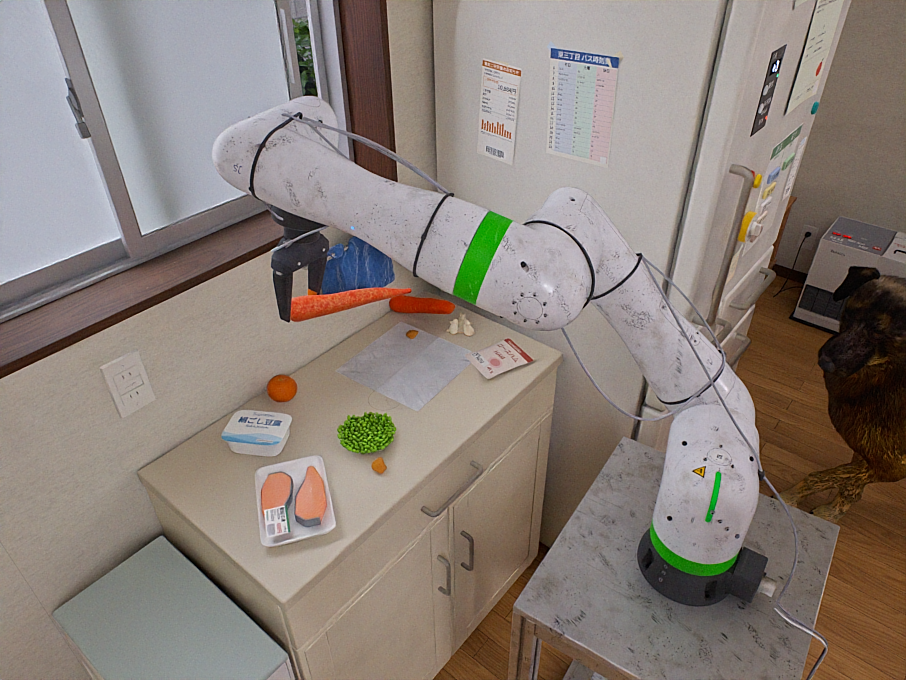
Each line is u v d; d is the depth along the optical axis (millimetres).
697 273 1355
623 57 1236
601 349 1604
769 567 1115
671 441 1059
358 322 1693
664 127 1250
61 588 1299
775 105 1327
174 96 1227
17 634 1262
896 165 2973
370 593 1330
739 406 1073
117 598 1243
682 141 1240
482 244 851
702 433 1015
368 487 1289
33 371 1097
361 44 1436
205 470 1324
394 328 1702
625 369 1586
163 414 1331
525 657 1123
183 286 1244
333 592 1225
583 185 1421
